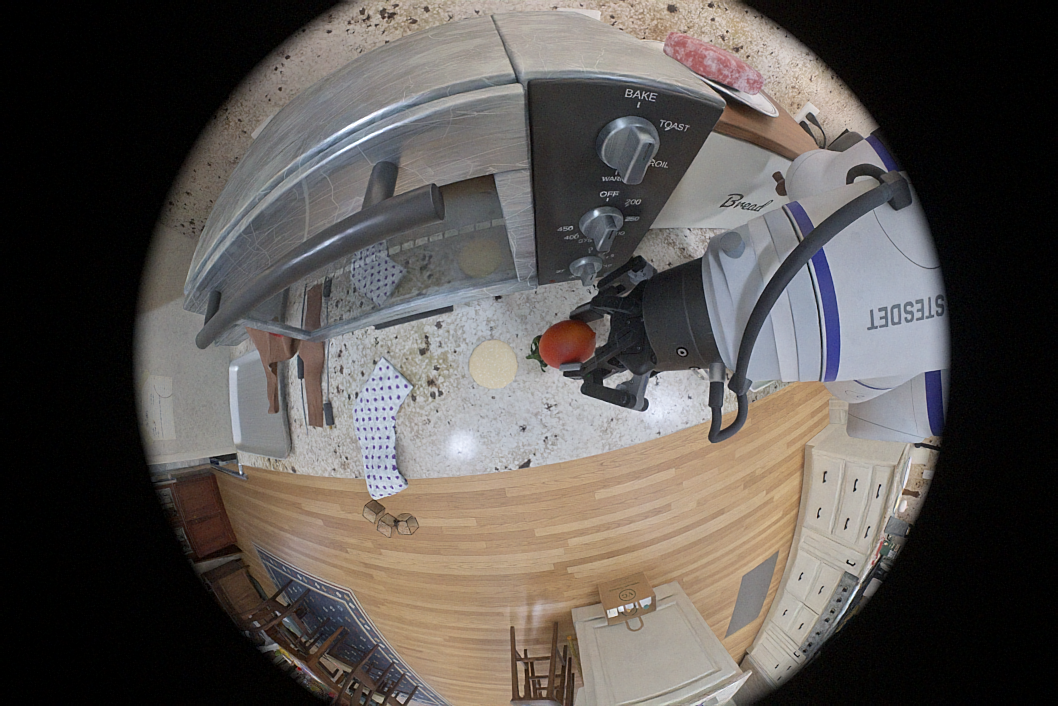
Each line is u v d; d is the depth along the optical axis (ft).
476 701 2.547
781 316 0.226
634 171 0.320
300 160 0.181
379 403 0.972
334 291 0.963
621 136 0.279
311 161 0.185
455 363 1.019
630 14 0.327
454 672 2.920
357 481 3.775
